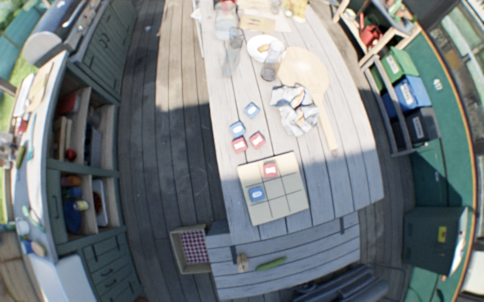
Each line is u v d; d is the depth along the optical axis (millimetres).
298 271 847
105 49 1171
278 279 836
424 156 1242
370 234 1299
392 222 1318
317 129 733
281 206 641
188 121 1493
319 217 645
